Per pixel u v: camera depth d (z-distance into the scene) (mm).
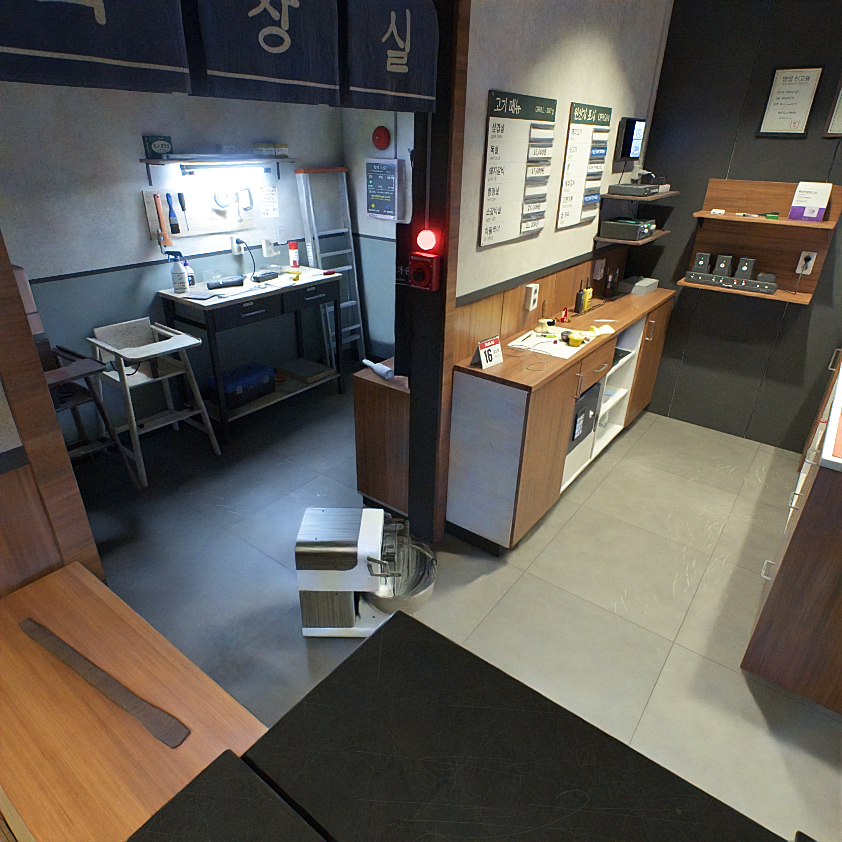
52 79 1022
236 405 3612
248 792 482
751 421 3716
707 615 2351
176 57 1177
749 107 3149
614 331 2854
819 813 1662
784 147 3118
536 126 2337
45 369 2873
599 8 2519
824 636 1892
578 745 553
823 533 1781
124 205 3081
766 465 3467
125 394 2936
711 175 3369
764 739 1866
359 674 620
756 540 2806
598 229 3273
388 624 684
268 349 4179
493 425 2377
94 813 790
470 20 1843
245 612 2306
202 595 2385
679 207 3531
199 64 1299
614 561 2640
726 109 3214
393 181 3930
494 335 2614
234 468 3291
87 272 3026
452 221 2055
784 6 2918
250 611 2312
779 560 2021
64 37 1013
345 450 3510
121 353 2820
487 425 2396
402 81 1725
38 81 1075
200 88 1317
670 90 3344
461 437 2509
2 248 992
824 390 3406
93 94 2813
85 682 977
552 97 2412
